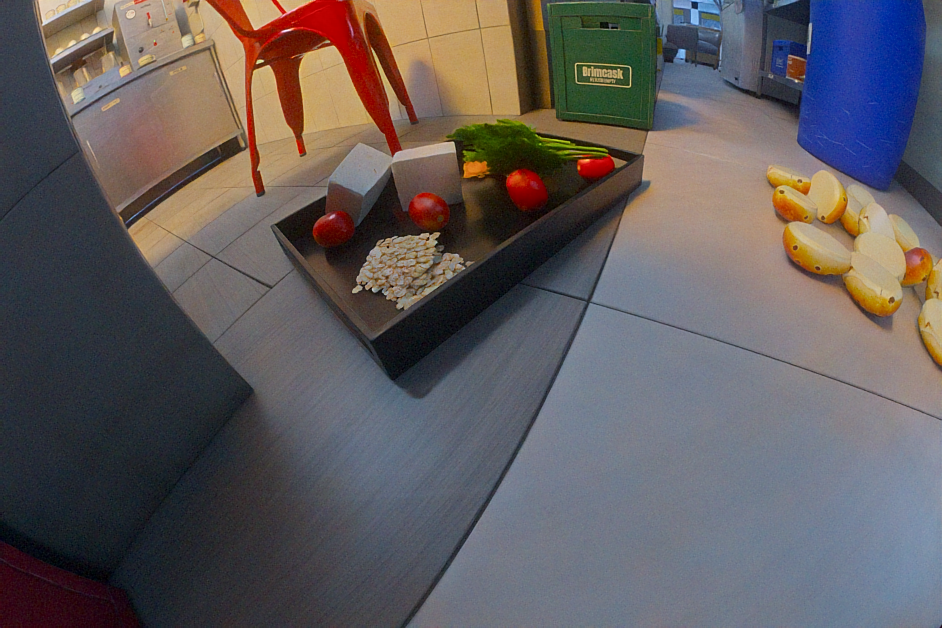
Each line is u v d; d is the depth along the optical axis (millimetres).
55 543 84
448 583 162
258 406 283
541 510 190
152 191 1676
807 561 100
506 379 270
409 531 190
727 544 137
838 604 61
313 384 295
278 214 644
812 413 175
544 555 167
